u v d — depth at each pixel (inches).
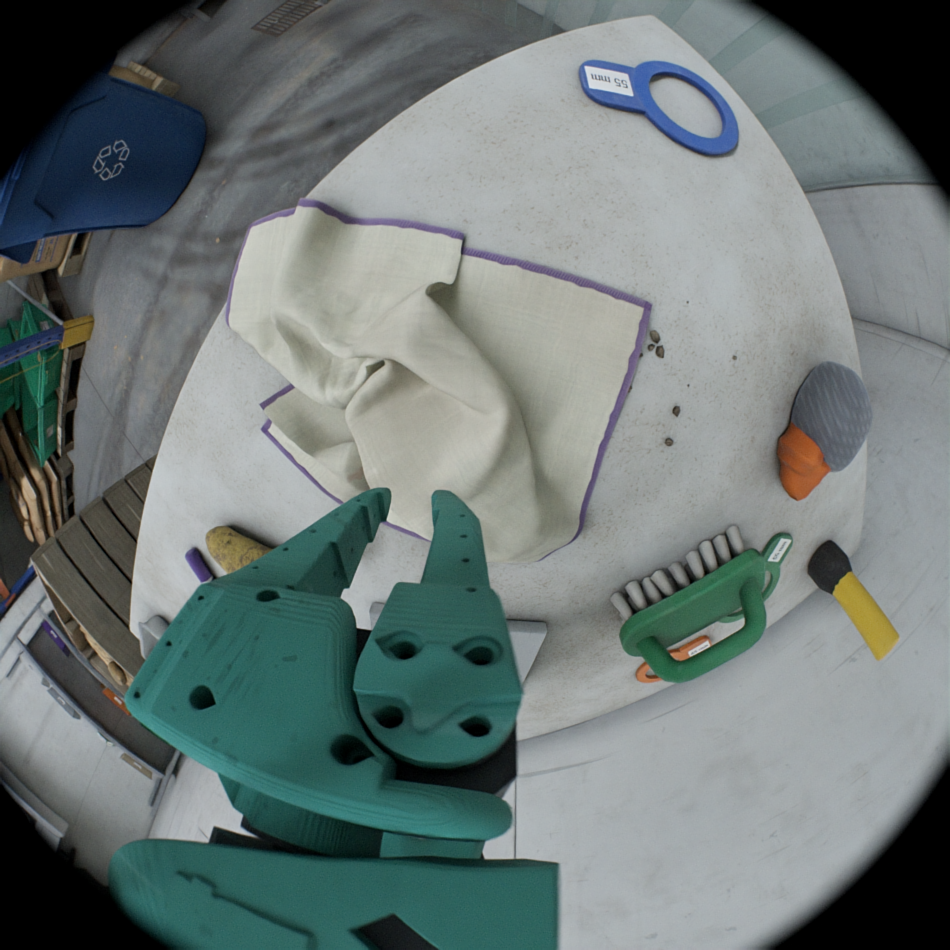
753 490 7.90
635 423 7.30
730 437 7.22
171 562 11.14
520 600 10.20
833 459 5.35
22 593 34.45
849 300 14.60
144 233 27.61
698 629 8.38
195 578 11.38
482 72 3.42
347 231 5.47
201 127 18.38
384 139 4.45
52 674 33.47
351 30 13.26
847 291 14.19
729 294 5.52
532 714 14.59
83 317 30.92
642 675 12.25
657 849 6.96
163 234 28.65
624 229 5.24
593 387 6.90
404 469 6.30
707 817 6.86
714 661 6.48
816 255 4.26
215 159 23.61
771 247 4.62
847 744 4.16
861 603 5.91
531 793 13.78
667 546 8.97
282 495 8.83
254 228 5.58
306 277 5.43
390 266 5.76
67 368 33.62
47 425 35.44
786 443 6.28
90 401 42.92
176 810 31.68
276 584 2.42
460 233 5.49
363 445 6.38
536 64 3.17
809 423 5.65
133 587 13.22
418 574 9.87
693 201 4.58
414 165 4.82
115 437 47.28
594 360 6.64
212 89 14.72
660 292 5.81
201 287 34.31
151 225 27.18
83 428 46.44
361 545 3.88
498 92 3.75
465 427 6.24
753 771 7.12
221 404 7.55
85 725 34.99
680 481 7.93
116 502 26.73
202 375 7.14
